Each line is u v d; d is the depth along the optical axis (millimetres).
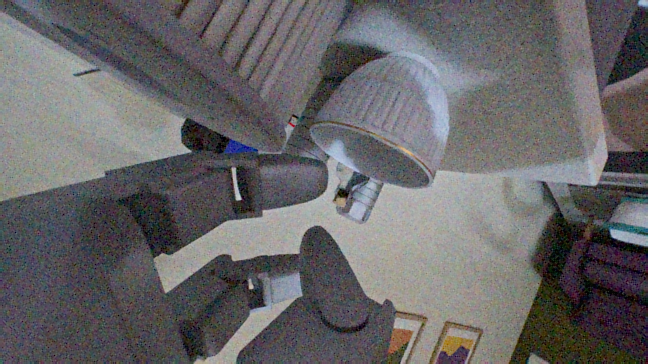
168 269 542
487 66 126
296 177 95
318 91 207
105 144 447
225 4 63
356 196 267
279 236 676
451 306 1319
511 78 126
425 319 1153
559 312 2003
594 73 129
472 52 123
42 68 390
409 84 120
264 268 113
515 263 1731
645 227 1181
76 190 57
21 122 388
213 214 80
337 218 775
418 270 1080
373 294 943
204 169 80
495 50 116
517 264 1757
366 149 199
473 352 1567
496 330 1780
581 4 103
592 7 151
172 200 66
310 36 96
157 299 55
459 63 133
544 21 95
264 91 83
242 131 114
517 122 155
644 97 942
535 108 138
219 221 83
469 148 213
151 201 68
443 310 1278
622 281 1422
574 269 1578
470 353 1567
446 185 1073
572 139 147
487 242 1413
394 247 959
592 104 137
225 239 597
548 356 1947
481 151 209
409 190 942
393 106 115
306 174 97
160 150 493
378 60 134
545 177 201
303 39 91
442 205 1086
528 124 152
